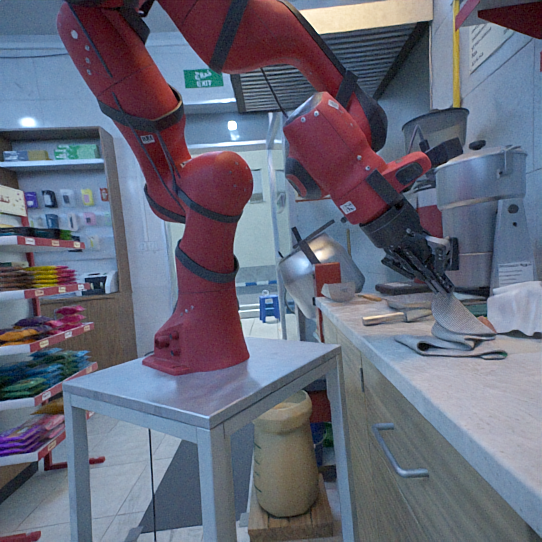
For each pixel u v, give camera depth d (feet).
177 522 5.102
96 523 5.314
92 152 10.406
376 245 1.811
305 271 5.822
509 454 0.909
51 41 10.873
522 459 0.889
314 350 2.389
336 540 4.567
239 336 2.285
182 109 2.054
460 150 1.757
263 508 4.892
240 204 2.090
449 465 1.323
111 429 8.238
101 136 10.282
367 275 9.264
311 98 1.628
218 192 1.986
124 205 11.081
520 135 3.578
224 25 1.596
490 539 1.122
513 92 3.652
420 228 1.723
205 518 1.557
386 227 1.706
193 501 5.477
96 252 11.091
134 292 11.194
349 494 2.470
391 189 1.613
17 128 10.223
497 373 1.441
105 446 7.475
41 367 5.683
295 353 2.353
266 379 1.896
